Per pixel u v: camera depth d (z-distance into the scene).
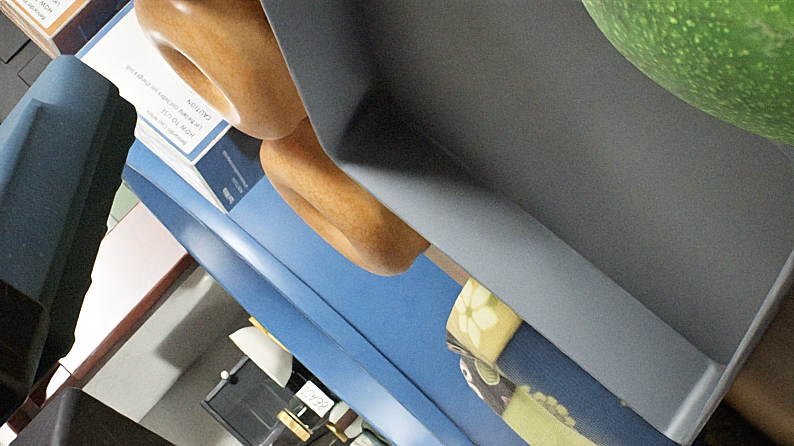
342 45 0.440
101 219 0.126
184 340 2.108
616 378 0.455
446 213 0.484
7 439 1.666
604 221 0.418
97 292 1.892
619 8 0.159
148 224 1.921
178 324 2.037
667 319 0.451
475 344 0.514
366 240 0.573
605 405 0.491
